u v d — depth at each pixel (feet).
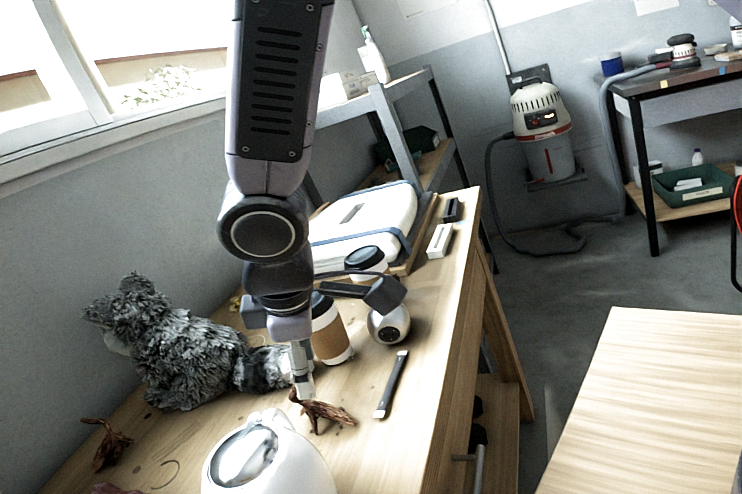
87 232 2.182
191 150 3.033
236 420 1.698
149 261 2.515
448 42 7.124
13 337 1.718
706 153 6.885
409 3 6.938
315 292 1.807
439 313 1.934
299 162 0.785
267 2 0.601
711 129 6.662
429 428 1.340
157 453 1.643
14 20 2.363
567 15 6.411
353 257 2.050
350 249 2.423
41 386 1.776
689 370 1.580
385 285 1.028
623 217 7.126
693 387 1.501
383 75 5.469
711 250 5.836
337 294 1.055
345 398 1.613
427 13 6.957
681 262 5.862
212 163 3.208
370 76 4.994
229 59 0.660
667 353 1.704
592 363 1.819
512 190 8.226
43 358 1.821
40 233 1.942
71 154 2.113
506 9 6.610
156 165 2.713
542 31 6.641
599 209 7.959
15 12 2.329
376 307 1.045
